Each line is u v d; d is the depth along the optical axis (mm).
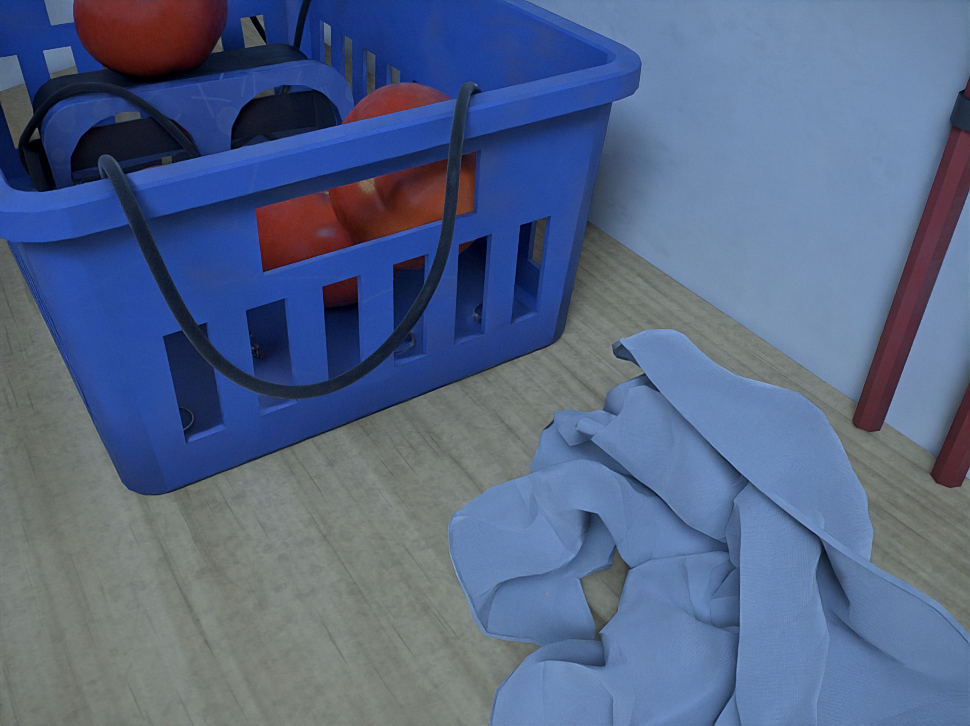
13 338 449
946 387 383
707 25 429
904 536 359
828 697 270
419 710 296
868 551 266
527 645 316
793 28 390
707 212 469
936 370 385
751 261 454
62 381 423
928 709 262
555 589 333
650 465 311
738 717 254
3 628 317
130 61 465
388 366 394
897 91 359
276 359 433
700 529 283
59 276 290
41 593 329
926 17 340
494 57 445
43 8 531
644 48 469
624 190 519
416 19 496
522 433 401
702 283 489
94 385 323
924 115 353
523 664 266
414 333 451
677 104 462
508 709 257
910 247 376
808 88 393
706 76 440
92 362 315
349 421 401
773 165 423
